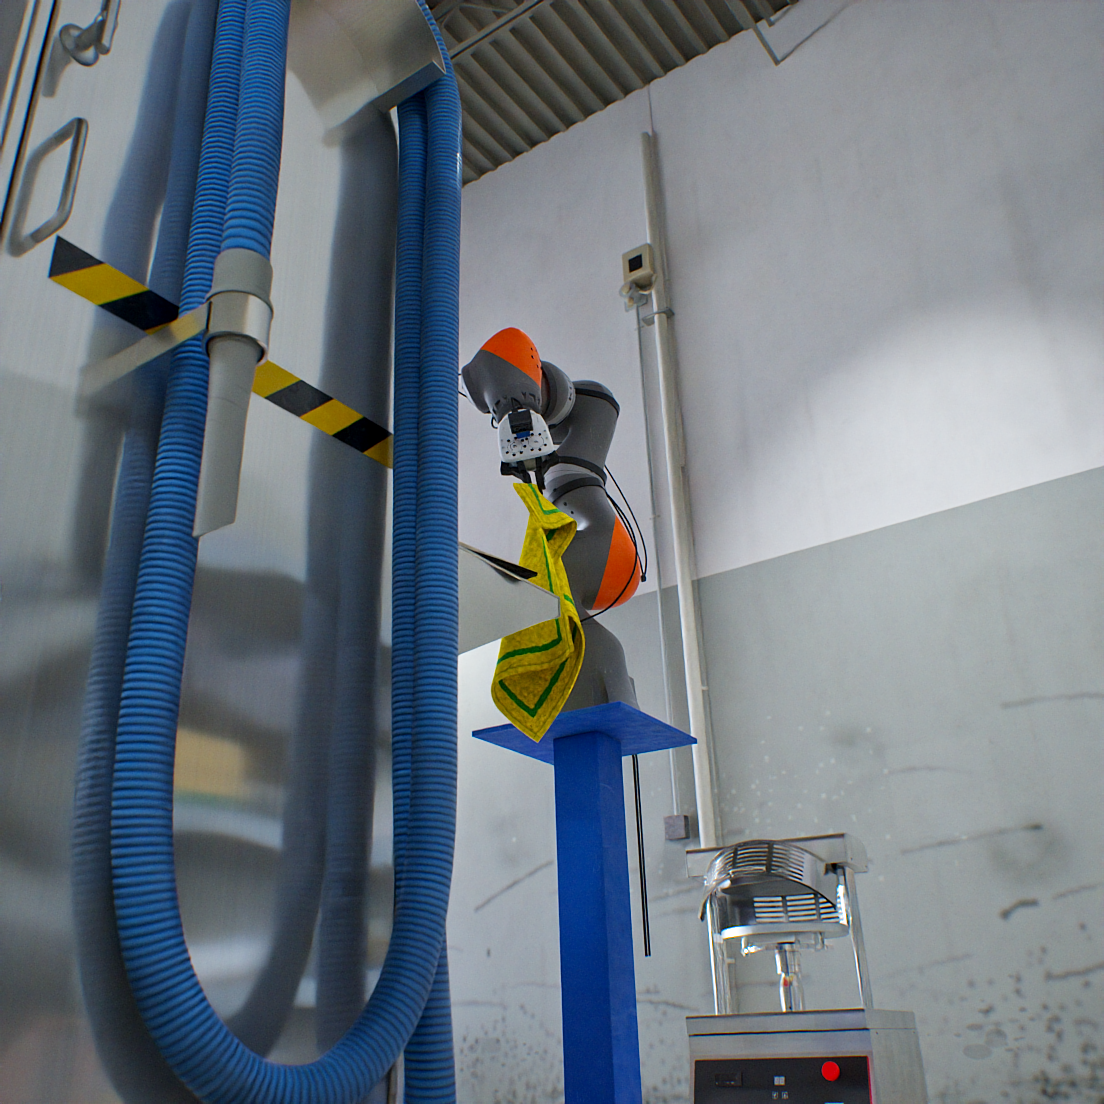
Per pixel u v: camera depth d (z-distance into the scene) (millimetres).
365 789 1124
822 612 5068
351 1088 879
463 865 5779
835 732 4835
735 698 5179
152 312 1061
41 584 883
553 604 1555
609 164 7000
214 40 1219
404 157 1465
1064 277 4935
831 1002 4455
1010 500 4731
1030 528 4639
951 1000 4200
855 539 5097
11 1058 764
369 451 1280
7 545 868
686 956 4885
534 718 1849
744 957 4729
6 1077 758
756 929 3077
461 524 6668
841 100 6053
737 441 5679
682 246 6381
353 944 1053
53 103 1030
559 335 6731
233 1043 840
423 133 1480
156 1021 817
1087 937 4008
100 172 1055
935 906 4349
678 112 6789
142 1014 823
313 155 1349
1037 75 5376
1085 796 4170
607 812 2047
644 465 5987
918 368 5209
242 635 1044
